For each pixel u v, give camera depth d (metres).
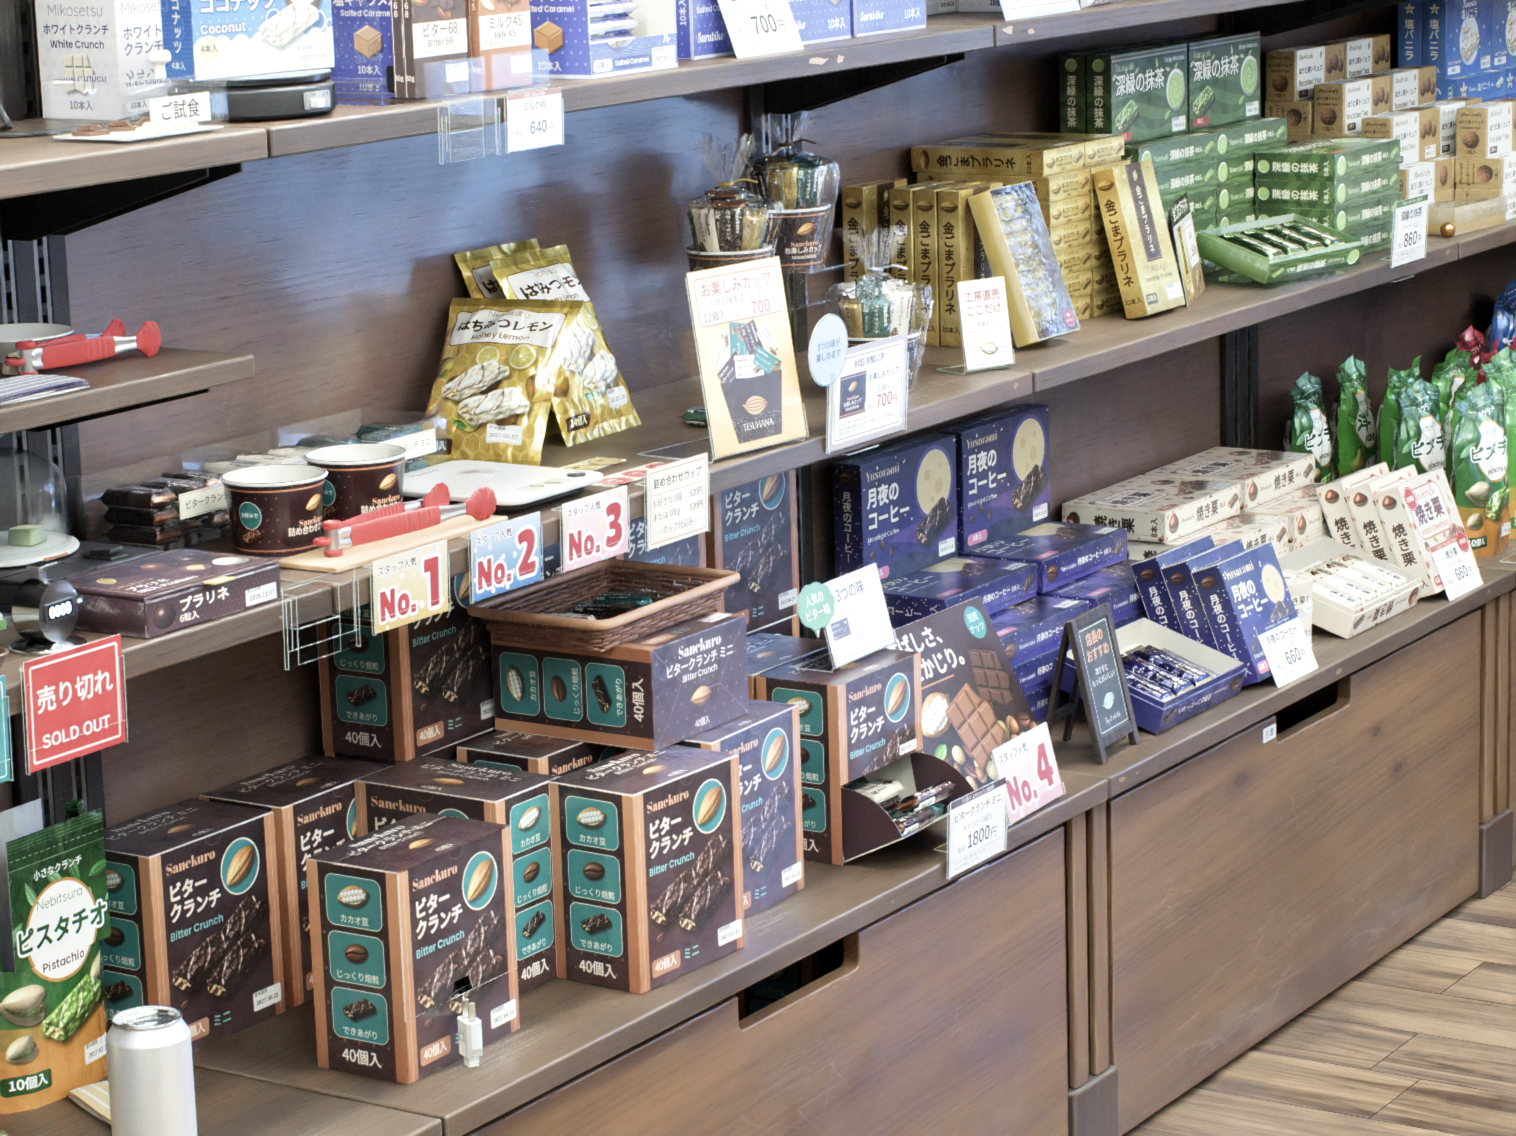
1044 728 3.971
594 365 3.698
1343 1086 4.401
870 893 3.668
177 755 3.395
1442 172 5.192
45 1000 3.130
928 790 3.823
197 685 3.410
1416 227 4.850
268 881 3.330
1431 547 4.878
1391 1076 4.430
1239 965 4.460
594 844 3.380
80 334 3.000
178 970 3.238
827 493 4.317
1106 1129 4.178
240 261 3.408
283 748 3.522
